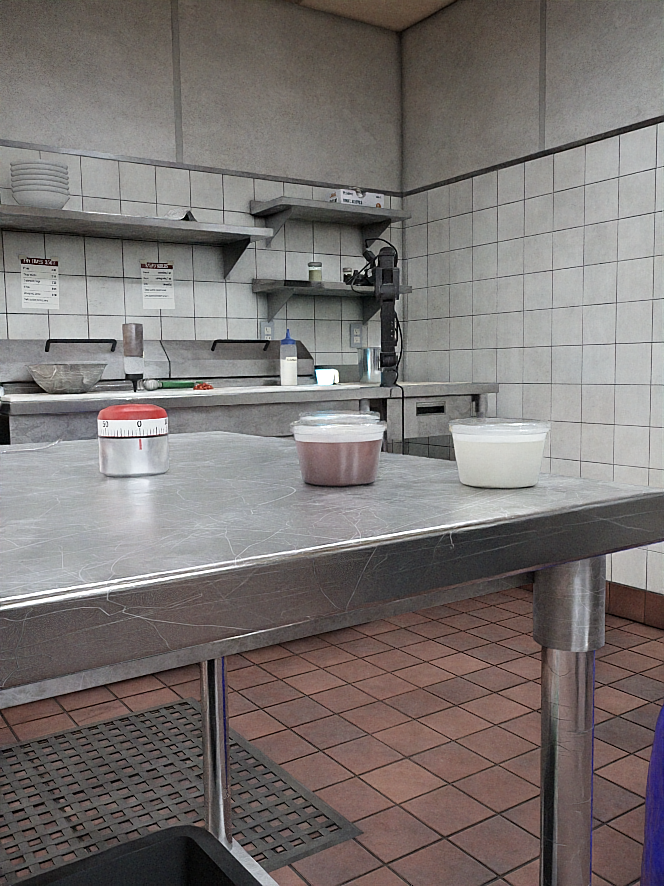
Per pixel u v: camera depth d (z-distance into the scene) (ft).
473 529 1.580
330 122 12.388
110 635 1.183
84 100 10.318
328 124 12.371
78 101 10.277
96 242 10.537
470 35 11.737
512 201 11.295
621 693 7.931
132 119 10.680
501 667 8.666
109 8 10.407
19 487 2.155
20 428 7.466
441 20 12.212
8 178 9.884
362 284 11.097
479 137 11.730
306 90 12.112
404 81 13.012
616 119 9.825
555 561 1.722
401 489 2.003
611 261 10.027
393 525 1.556
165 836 3.316
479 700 7.825
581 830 2.032
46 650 1.133
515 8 11.008
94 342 8.765
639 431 9.864
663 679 8.265
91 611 1.165
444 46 12.198
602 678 8.318
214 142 11.351
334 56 12.340
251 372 9.834
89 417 7.815
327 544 1.404
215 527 1.567
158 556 1.333
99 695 8.109
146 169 10.837
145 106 10.764
